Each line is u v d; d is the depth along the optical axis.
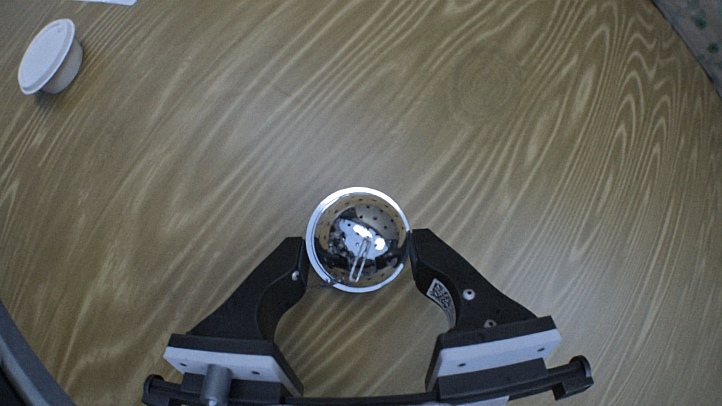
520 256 0.188
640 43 0.228
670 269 0.202
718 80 0.238
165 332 0.165
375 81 0.191
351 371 0.173
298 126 0.184
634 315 0.193
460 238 0.186
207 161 0.178
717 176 0.226
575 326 0.187
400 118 0.190
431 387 0.101
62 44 0.142
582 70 0.210
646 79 0.222
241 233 0.176
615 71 0.216
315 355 0.172
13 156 0.162
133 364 0.160
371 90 0.190
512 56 0.204
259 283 0.127
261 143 0.182
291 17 0.192
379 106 0.190
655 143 0.213
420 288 0.143
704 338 0.201
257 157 0.181
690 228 0.210
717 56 0.214
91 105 0.174
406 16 0.199
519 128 0.197
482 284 0.117
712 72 0.240
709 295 0.207
